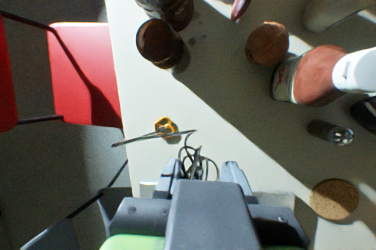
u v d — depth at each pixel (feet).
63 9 3.699
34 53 4.012
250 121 1.210
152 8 0.824
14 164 4.789
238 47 1.126
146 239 0.237
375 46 1.013
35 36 3.923
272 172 1.260
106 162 4.316
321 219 1.275
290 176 1.245
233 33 1.114
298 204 1.278
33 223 5.142
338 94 0.615
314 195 1.227
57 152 4.483
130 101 1.316
